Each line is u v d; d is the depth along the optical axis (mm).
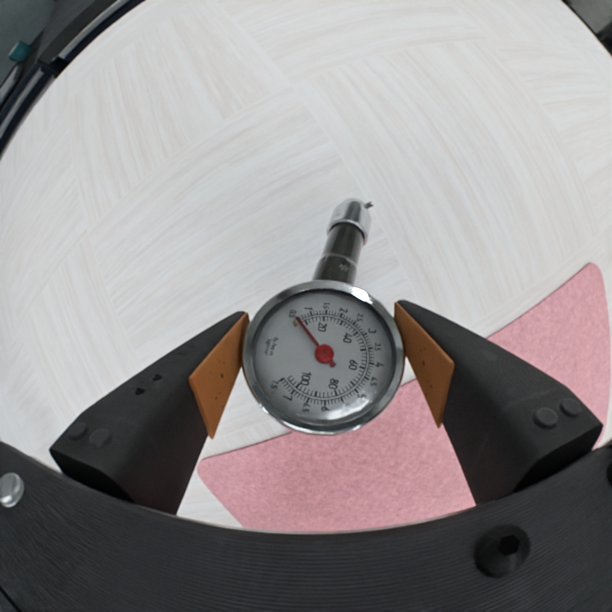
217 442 211
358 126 164
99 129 184
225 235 185
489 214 161
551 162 143
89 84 177
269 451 202
